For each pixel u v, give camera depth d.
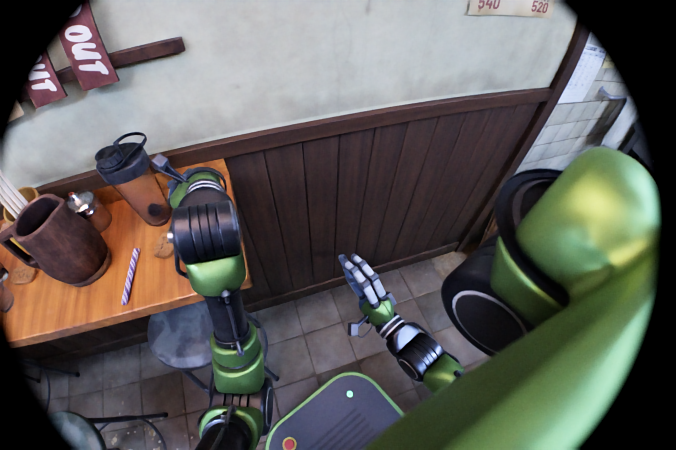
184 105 0.590
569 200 0.164
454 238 1.573
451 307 0.299
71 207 0.571
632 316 0.087
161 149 0.650
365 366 1.316
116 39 0.448
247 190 0.835
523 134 1.034
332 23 0.553
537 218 0.179
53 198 0.464
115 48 0.459
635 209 0.141
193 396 1.231
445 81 0.747
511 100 0.848
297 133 0.716
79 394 1.203
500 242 0.208
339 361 1.330
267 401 0.478
